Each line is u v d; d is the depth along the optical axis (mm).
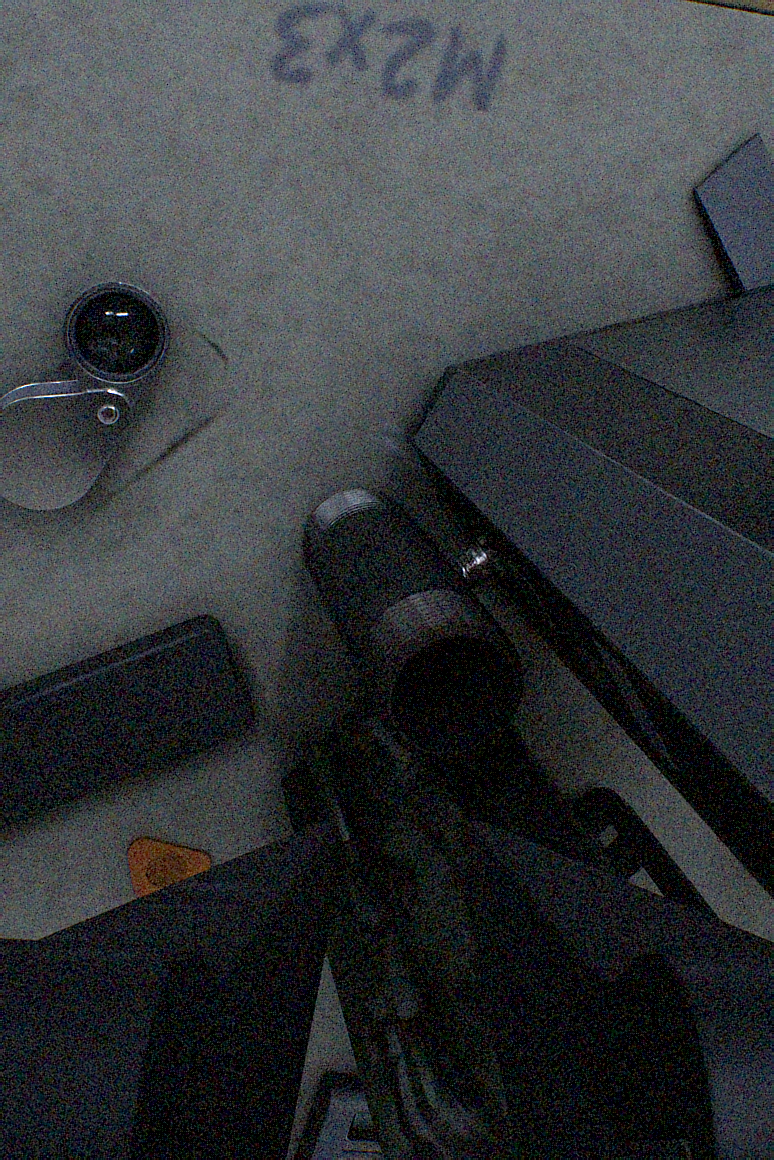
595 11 298
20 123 273
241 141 287
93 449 285
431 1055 224
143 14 272
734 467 199
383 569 265
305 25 282
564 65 300
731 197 319
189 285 296
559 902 103
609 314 327
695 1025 65
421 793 286
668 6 302
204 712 324
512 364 295
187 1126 73
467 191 305
